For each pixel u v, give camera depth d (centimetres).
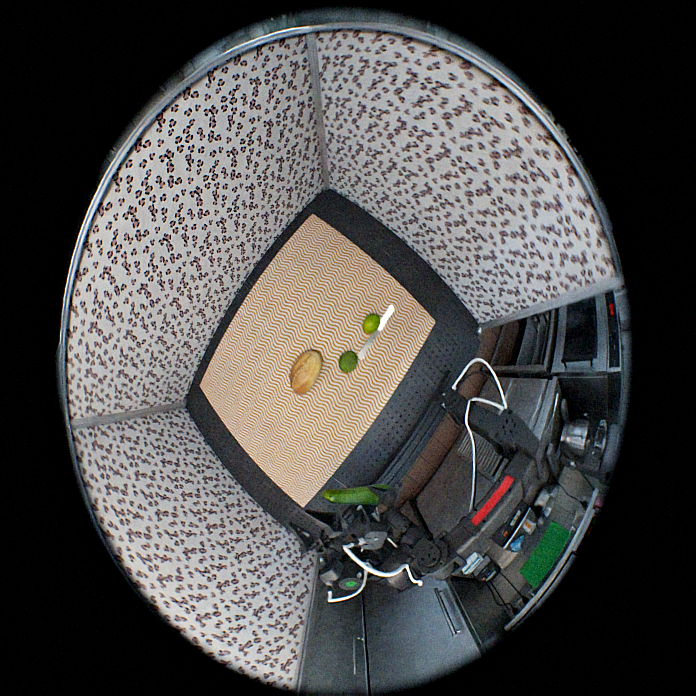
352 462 60.9
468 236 39.9
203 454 55.1
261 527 50.6
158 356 38.4
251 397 62.7
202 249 37.9
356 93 22.0
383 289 64.5
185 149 14.0
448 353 62.8
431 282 64.6
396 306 64.0
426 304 64.1
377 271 64.9
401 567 17.7
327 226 66.5
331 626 52.7
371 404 62.1
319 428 61.8
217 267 47.9
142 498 17.5
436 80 9.8
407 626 30.8
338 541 30.8
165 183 15.2
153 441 34.5
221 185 29.9
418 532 23.9
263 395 62.7
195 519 30.8
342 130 36.5
